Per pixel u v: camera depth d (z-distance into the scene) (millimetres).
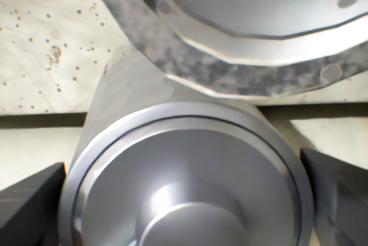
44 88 326
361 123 346
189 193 109
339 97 323
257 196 118
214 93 61
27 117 375
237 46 61
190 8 60
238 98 62
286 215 119
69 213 118
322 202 121
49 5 293
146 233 106
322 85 60
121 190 115
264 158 116
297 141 337
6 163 342
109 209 116
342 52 58
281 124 350
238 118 116
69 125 365
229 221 107
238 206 118
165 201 109
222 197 111
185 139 113
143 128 114
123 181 115
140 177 115
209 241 107
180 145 114
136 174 114
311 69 59
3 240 98
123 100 131
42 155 345
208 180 116
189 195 108
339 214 112
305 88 60
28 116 375
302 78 60
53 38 306
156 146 113
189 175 115
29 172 334
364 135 337
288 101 326
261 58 60
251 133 116
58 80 323
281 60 60
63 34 304
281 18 62
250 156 115
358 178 111
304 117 354
